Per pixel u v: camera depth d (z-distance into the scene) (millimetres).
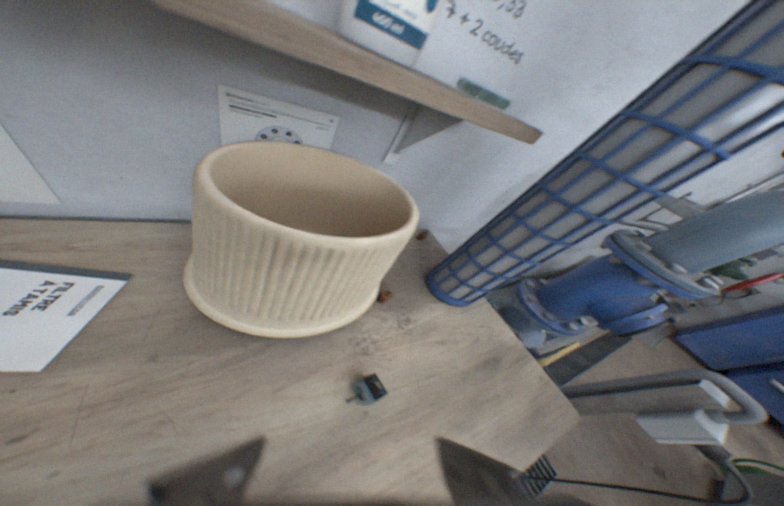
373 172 344
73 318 280
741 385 1951
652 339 2270
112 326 290
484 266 429
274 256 209
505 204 794
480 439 347
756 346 1976
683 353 2288
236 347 321
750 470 1353
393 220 353
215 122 329
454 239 907
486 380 421
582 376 1585
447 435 335
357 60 192
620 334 569
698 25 436
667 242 486
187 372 284
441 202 667
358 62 193
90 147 310
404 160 494
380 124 408
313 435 283
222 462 77
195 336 313
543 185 338
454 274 474
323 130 385
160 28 243
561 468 1106
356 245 215
